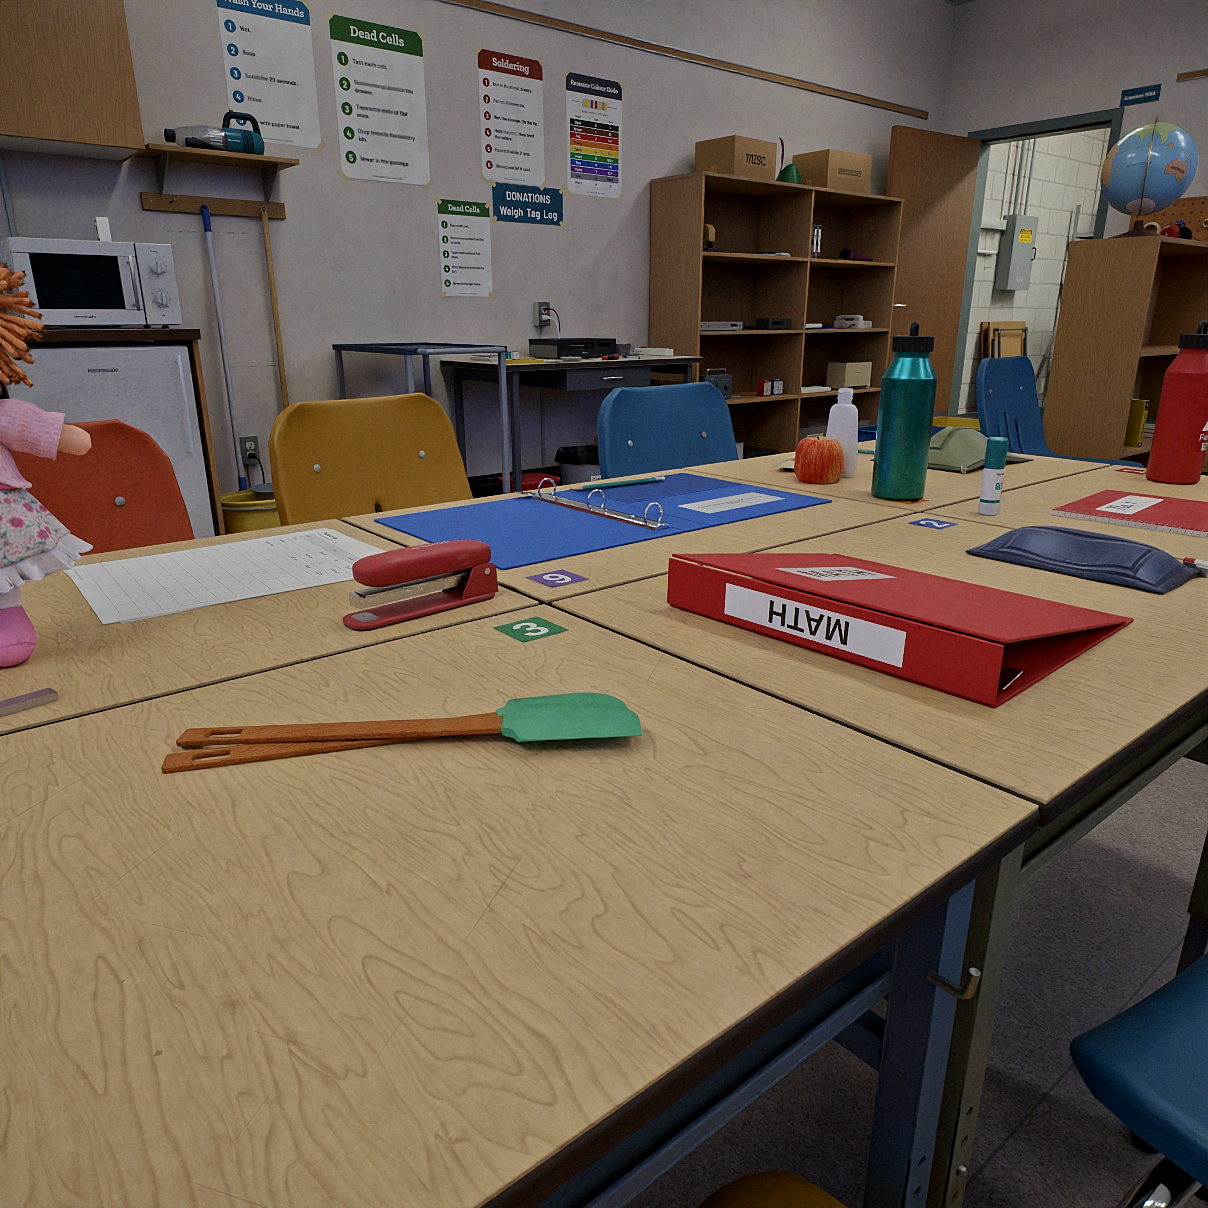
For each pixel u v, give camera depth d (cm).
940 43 604.5
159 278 294.2
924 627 59.5
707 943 36.0
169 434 301.9
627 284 485.2
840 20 539.1
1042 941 140.0
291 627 72.4
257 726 53.3
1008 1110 110.2
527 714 53.8
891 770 49.6
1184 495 125.2
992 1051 119.1
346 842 42.9
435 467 172.0
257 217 358.2
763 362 554.5
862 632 63.1
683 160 488.8
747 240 532.3
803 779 48.7
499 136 416.0
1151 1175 58.0
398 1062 30.2
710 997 33.1
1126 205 316.0
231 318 361.2
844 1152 104.7
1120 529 105.4
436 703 58.2
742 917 37.5
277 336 368.5
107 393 287.2
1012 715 56.4
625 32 445.7
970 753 51.5
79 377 281.1
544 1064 30.2
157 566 89.6
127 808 45.8
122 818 44.9
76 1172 26.4
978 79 602.7
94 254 281.0
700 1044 31.0
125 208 328.7
